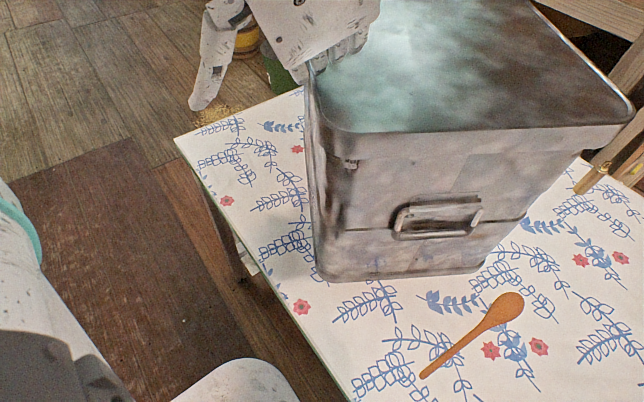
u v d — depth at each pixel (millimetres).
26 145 1803
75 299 1312
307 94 621
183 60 2317
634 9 842
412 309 555
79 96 2057
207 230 1509
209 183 706
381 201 403
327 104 327
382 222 444
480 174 377
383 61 374
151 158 1763
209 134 794
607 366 510
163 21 2634
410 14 442
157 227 1512
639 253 627
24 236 142
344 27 238
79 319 1268
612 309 562
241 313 1292
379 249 499
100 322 1263
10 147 1791
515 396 483
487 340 528
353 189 380
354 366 502
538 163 370
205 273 1386
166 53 2362
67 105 2004
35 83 2127
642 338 535
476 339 529
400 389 485
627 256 623
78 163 1731
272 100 875
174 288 1345
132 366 1176
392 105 328
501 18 441
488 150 331
